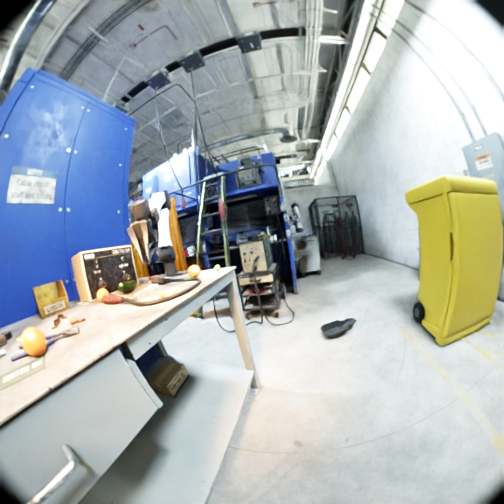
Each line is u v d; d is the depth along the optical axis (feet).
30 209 0.815
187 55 2.936
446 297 1.964
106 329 0.732
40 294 0.938
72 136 1.261
